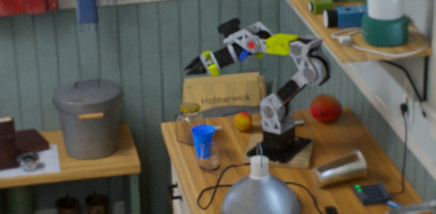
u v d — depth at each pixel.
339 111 3.630
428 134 3.057
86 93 4.363
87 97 4.339
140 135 4.787
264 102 3.391
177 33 4.656
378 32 2.908
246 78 4.661
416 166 3.179
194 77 4.738
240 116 3.596
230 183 3.279
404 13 3.159
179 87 4.742
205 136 3.403
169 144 3.547
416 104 3.131
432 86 2.942
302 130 3.616
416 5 3.056
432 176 3.057
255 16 4.690
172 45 4.671
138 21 4.610
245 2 4.661
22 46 4.561
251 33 3.416
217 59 3.392
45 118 4.686
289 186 3.250
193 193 3.226
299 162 3.356
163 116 4.776
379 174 3.305
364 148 3.475
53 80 4.634
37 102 4.655
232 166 3.069
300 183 3.266
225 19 4.671
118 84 4.690
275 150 3.410
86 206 4.678
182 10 4.625
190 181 3.299
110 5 4.565
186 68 3.452
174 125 3.684
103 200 4.757
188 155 3.466
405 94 3.191
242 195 3.057
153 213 4.928
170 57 4.688
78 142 4.395
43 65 4.604
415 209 2.639
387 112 3.369
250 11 4.678
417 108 3.126
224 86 4.626
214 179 3.306
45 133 4.681
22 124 4.678
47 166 4.382
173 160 3.465
